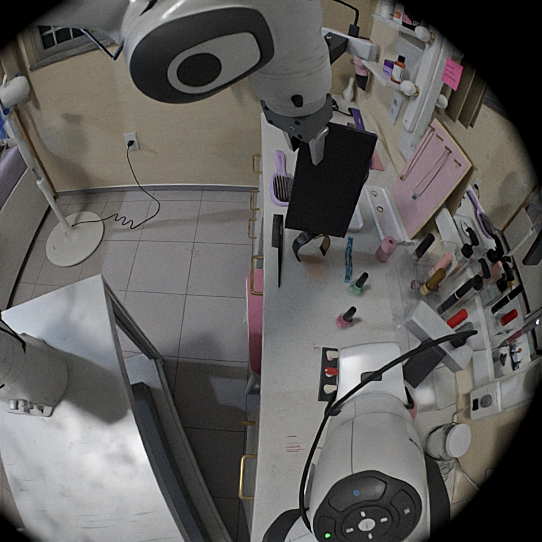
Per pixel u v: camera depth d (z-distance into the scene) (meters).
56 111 1.233
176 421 1.035
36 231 1.691
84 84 1.113
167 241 1.617
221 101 1.257
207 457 1.082
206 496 0.884
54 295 0.629
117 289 1.472
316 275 0.625
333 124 0.359
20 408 0.481
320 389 0.500
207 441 1.118
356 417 0.197
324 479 0.144
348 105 1.075
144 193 1.811
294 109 0.264
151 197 1.790
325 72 0.214
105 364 0.553
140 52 0.149
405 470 0.117
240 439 1.122
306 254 0.652
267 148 0.846
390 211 0.711
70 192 1.817
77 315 0.605
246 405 1.197
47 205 1.720
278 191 0.710
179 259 1.557
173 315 1.403
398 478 0.113
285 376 0.522
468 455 0.364
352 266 0.634
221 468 1.057
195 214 1.710
